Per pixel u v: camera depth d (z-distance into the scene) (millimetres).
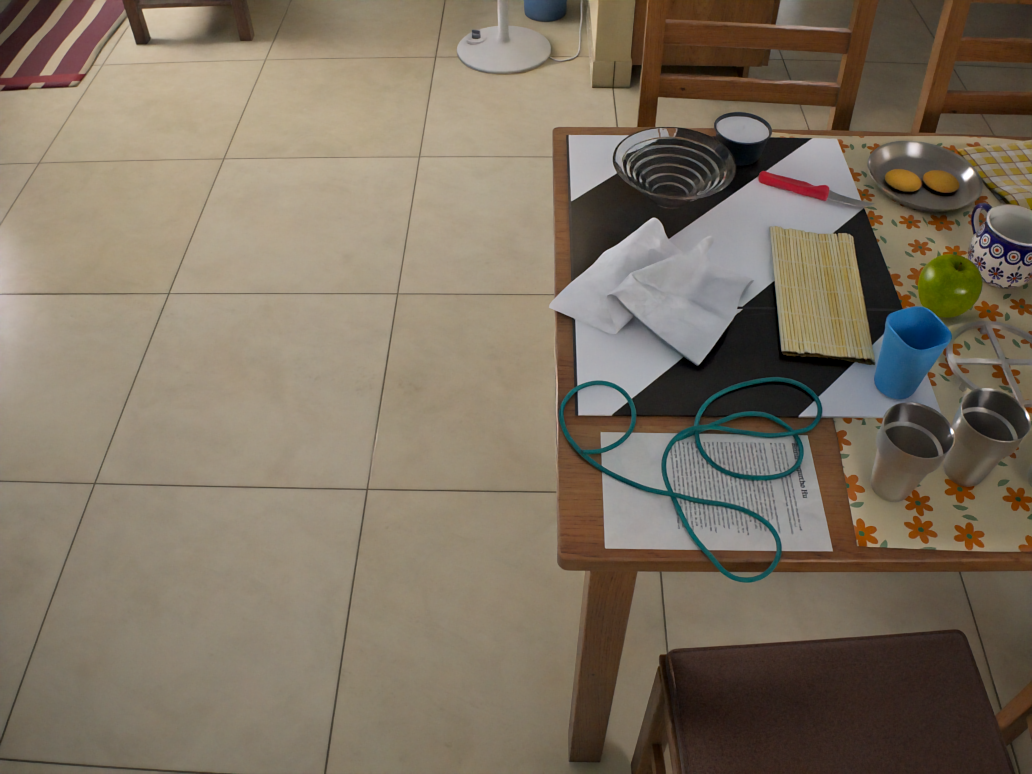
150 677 1637
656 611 1706
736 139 1350
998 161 1371
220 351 2186
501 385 2092
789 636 1663
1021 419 928
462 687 1616
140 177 2676
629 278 1128
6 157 2778
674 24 1712
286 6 3395
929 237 1262
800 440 1022
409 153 2716
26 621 1715
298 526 1851
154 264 2408
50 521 1869
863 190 1336
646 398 1072
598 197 1330
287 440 2000
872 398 1063
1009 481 982
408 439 1994
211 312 2278
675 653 1186
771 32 1700
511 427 2010
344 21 3296
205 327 2242
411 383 2103
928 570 934
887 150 1383
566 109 2858
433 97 2924
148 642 1684
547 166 2655
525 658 1650
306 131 2811
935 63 1693
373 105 2901
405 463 1951
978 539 934
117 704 1603
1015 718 1385
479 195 2569
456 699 1601
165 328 2244
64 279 2379
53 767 1525
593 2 2923
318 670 1643
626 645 1662
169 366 2157
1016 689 1574
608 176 1363
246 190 2615
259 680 1631
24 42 3283
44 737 1561
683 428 1045
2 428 2040
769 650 1180
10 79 3098
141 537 1839
